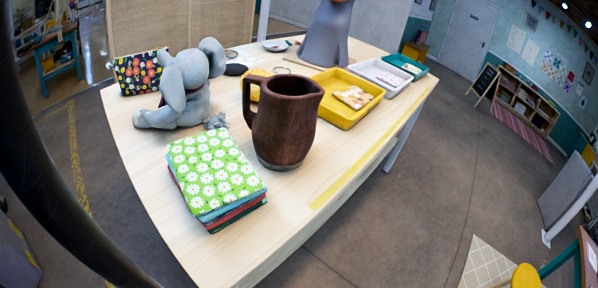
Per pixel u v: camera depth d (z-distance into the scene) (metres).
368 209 1.422
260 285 0.960
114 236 0.928
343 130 0.647
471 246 1.215
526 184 1.855
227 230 0.370
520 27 3.076
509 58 3.618
